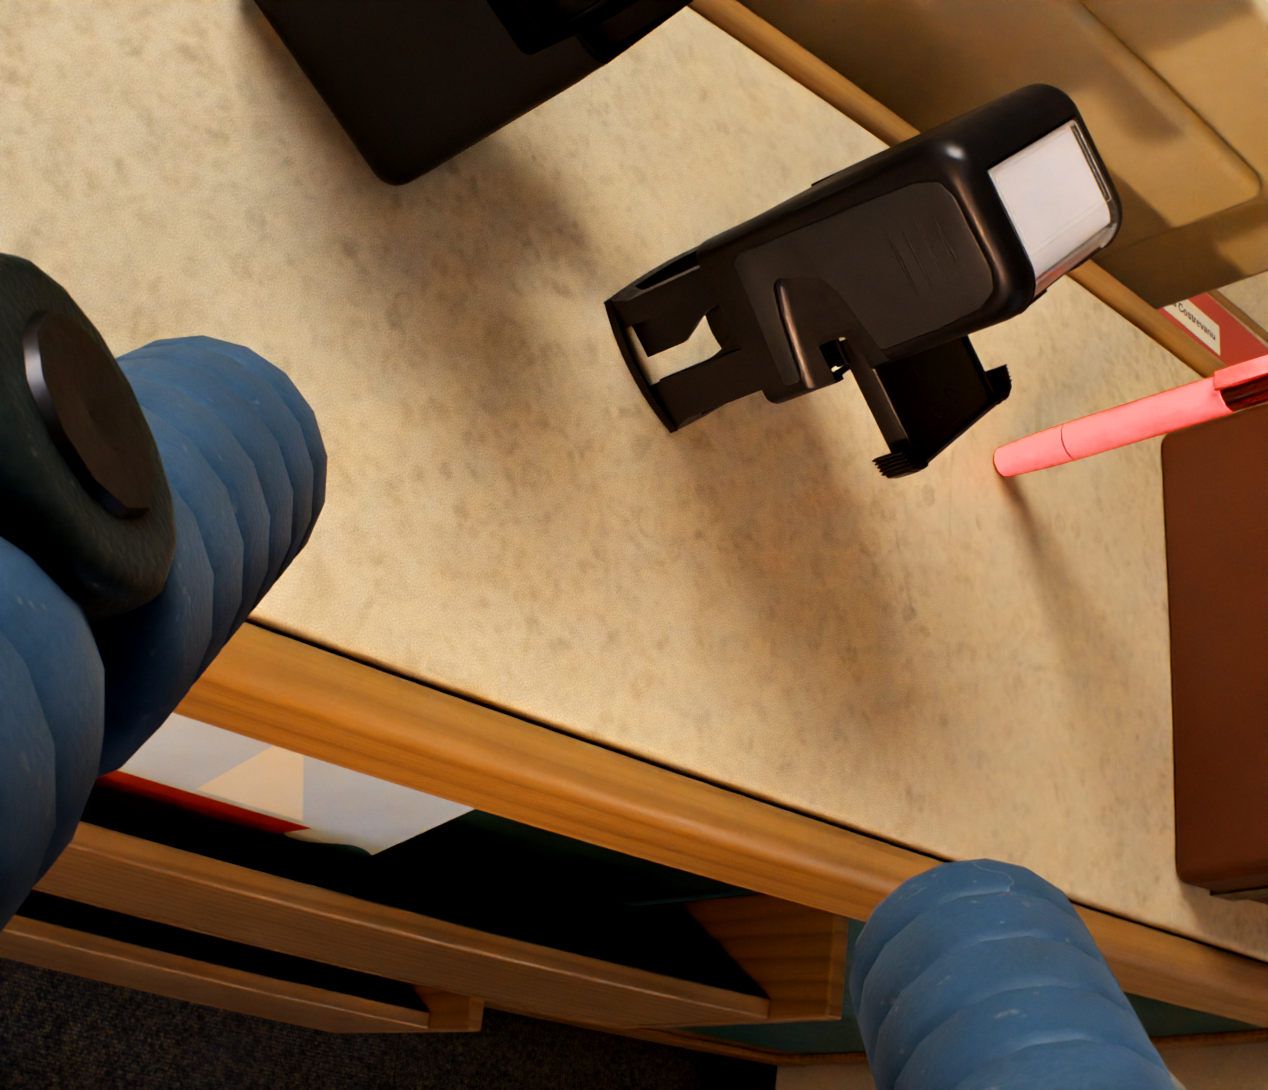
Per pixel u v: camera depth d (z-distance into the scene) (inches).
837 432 19.60
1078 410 23.29
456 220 16.46
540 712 15.81
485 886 37.55
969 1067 3.54
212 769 28.04
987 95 25.93
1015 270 14.64
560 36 14.49
